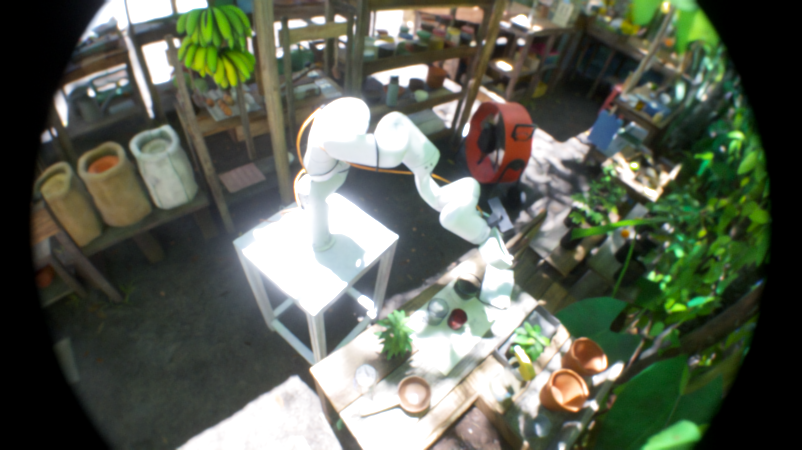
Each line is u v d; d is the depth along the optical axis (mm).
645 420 951
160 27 2123
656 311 1552
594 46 5022
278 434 1415
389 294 2003
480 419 870
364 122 771
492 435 843
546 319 1147
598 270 1612
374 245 1231
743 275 1187
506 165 2330
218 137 2770
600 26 4090
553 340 1105
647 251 1679
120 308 1655
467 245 2367
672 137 4098
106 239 1559
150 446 1257
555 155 3402
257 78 1498
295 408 1505
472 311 1136
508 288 1200
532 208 2758
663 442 355
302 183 964
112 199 1457
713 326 1012
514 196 2568
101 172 1452
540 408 942
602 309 1171
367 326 1845
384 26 5416
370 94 2552
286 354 1671
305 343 1727
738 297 1224
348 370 944
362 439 826
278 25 4825
